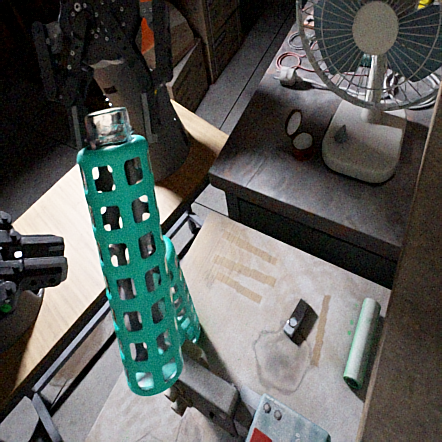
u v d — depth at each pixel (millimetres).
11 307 294
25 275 307
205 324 719
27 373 852
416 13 556
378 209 723
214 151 1150
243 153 867
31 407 1530
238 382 651
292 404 618
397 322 153
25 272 309
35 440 1457
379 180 743
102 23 335
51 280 325
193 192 1088
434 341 147
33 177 2312
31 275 310
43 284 321
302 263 756
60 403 1519
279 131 886
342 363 640
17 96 2856
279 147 858
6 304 289
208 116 2357
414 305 156
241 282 755
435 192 184
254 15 2928
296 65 1003
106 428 645
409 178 751
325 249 836
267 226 903
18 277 303
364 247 726
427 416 134
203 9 2211
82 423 1462
